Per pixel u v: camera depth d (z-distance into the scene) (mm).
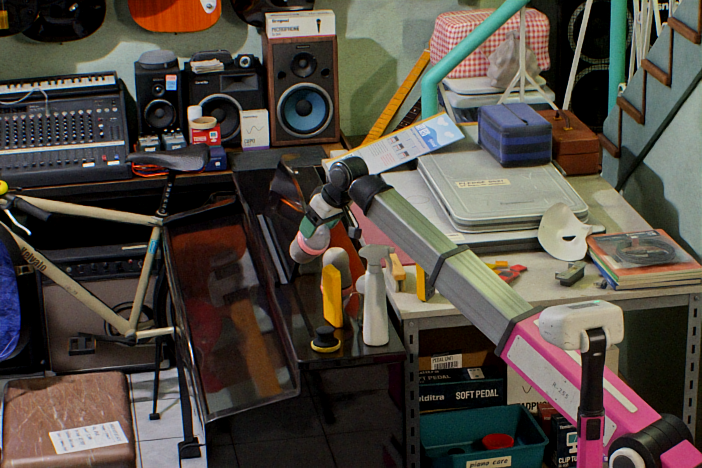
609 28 6146
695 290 4356
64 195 5762
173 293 4900
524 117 4971
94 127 5883
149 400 5940
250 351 4337
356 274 4455
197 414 4200
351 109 6398
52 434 4584
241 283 4748
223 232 5126
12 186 5695
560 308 3166
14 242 4724
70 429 4612
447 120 5221
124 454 4502
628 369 5807
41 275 5920
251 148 6089
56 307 5978
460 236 4555
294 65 6012
